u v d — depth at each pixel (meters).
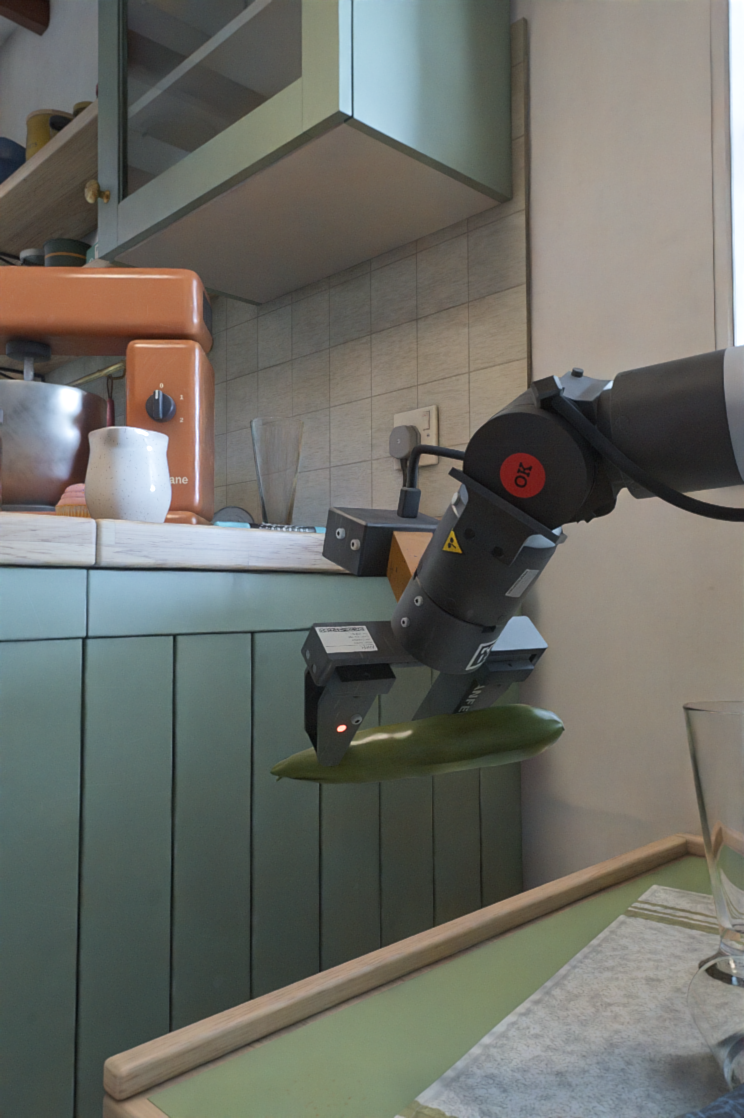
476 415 1.214
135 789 0.764
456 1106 0.480
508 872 1.120
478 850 1.081
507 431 0.381
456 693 0.523
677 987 0.624
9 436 1.003
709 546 0.980
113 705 0.753
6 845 0.687
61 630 0.718
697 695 0.986
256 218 1.233
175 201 1.214
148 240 1.307
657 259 1.038
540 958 0.684
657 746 1.019
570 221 1.128
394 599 0.989
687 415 0.354
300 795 0.890
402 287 1.328
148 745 0.774
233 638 0.841
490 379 1.199
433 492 1.268
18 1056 0.688
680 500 0.359
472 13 1.135
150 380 1.040
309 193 1.159
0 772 0.685
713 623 0.975
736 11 1.001
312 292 1.484
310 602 0.903
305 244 1.323
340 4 0.974
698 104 1.009
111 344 1.092
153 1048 0.517
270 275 1.447
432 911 1.019
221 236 1.293
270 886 0.860
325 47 0.987
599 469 0.387
